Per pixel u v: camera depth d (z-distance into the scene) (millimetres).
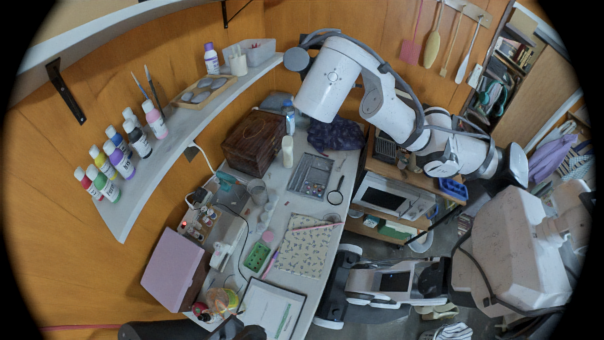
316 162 827
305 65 203
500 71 357
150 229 490
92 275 220
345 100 952
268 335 426
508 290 102
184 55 410
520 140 931
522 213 136
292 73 926
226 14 455
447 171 268
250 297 501
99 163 224
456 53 448
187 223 617
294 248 612
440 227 1371
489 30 248
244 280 541
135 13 99
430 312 860
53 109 95
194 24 368
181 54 396
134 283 398
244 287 526
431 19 394
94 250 245
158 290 378
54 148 118
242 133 711
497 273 145
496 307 116
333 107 234
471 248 263
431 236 1259
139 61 271
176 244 476
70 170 169
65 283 124
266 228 651
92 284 212
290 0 566
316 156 845
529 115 676
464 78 513
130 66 252
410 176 723
